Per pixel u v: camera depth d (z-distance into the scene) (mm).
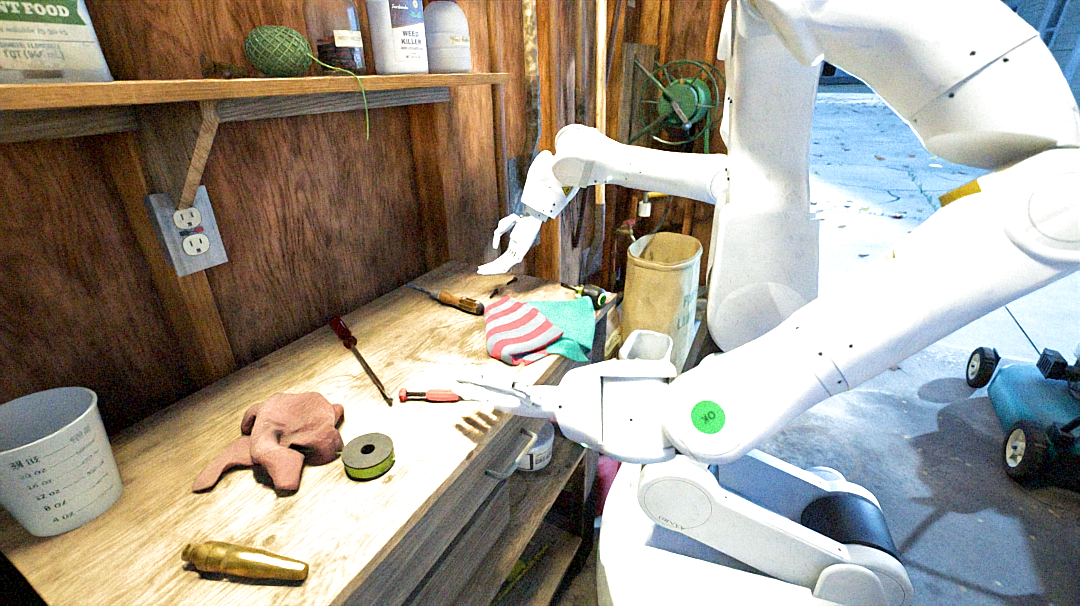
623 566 991
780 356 411
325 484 573
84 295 675
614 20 1722
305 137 920
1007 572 1312
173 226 640
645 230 2771
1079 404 1645
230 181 816
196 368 794
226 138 796
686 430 423
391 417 682
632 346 1845
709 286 813
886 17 387
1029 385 1765
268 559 461
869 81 428
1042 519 1462
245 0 779
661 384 461
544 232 1794
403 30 799
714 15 2205
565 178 932
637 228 2749
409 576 575
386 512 535
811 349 403
